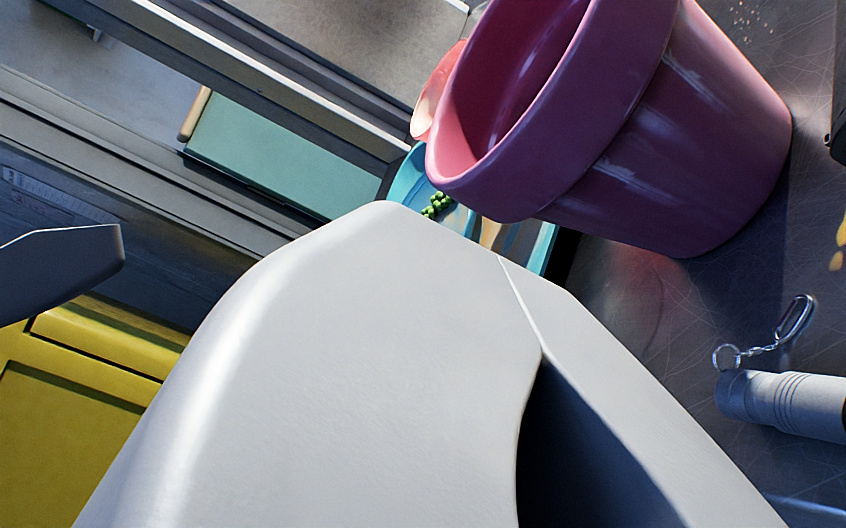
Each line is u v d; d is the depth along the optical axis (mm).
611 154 376
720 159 394
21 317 267
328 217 2044
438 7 976
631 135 373
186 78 2678
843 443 306
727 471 88
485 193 391
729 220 414
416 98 956
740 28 497
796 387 320
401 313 77
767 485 342
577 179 374
